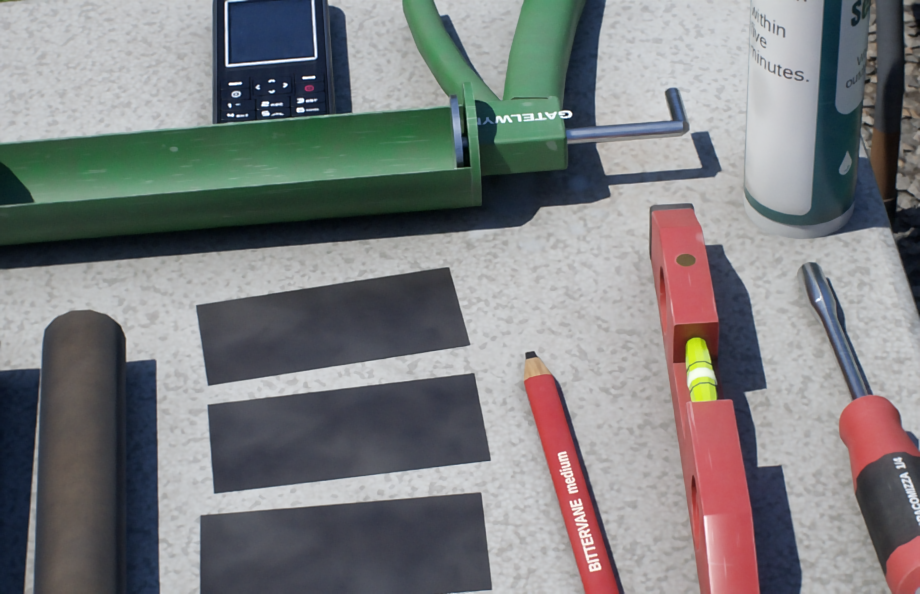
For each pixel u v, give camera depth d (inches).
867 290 40.52
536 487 37.46
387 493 37.49
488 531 36.81
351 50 46.24
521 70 43.34
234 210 41.29
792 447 37.86
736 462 35.37
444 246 41.82
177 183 42.96
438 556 36.44
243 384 39.46
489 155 41.61
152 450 38.40
